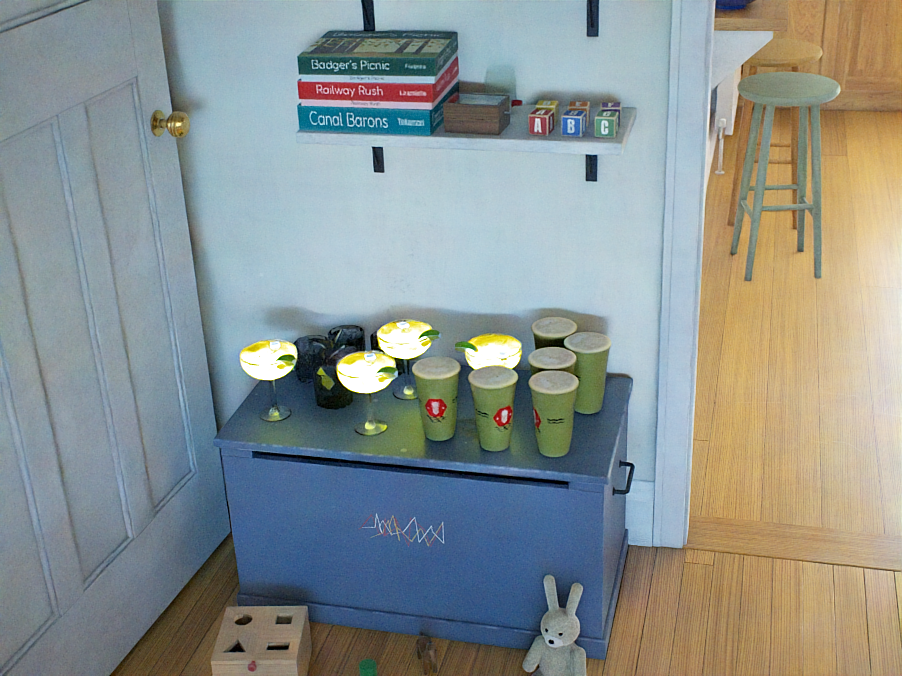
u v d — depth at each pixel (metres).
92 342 2.476
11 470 2.284
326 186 2.803
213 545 3.026
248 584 2.798
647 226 2.663
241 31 2.692
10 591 2.320
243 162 2.827
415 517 2.606
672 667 2.613
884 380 3.663
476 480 2.530
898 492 3.149
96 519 2.561
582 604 2.600
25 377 2.275
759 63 4.469
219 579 2.945
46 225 2.304
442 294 2.851
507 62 2.582
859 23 5.851
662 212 2.642
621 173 2.626
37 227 2.280
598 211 2.675
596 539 2.522
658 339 2.771
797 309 4.109
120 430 2.588
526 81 2.590
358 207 2.807
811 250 4.540
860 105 6.019
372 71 2.415
